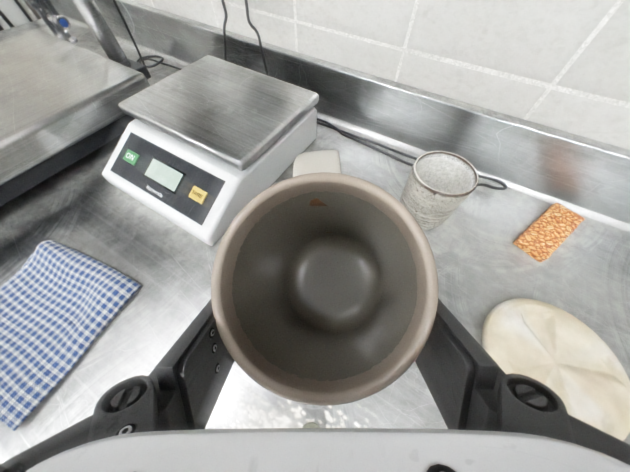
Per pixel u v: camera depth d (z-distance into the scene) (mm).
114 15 666
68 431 61
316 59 468
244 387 275
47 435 253
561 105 341
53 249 345
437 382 87
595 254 365
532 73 333
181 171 358
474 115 386
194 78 419
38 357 285
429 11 342
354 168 457
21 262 353
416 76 407
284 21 456
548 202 416
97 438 53
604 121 331
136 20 634
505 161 411
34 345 291
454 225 391
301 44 470
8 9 793
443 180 356
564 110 343
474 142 414
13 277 333
